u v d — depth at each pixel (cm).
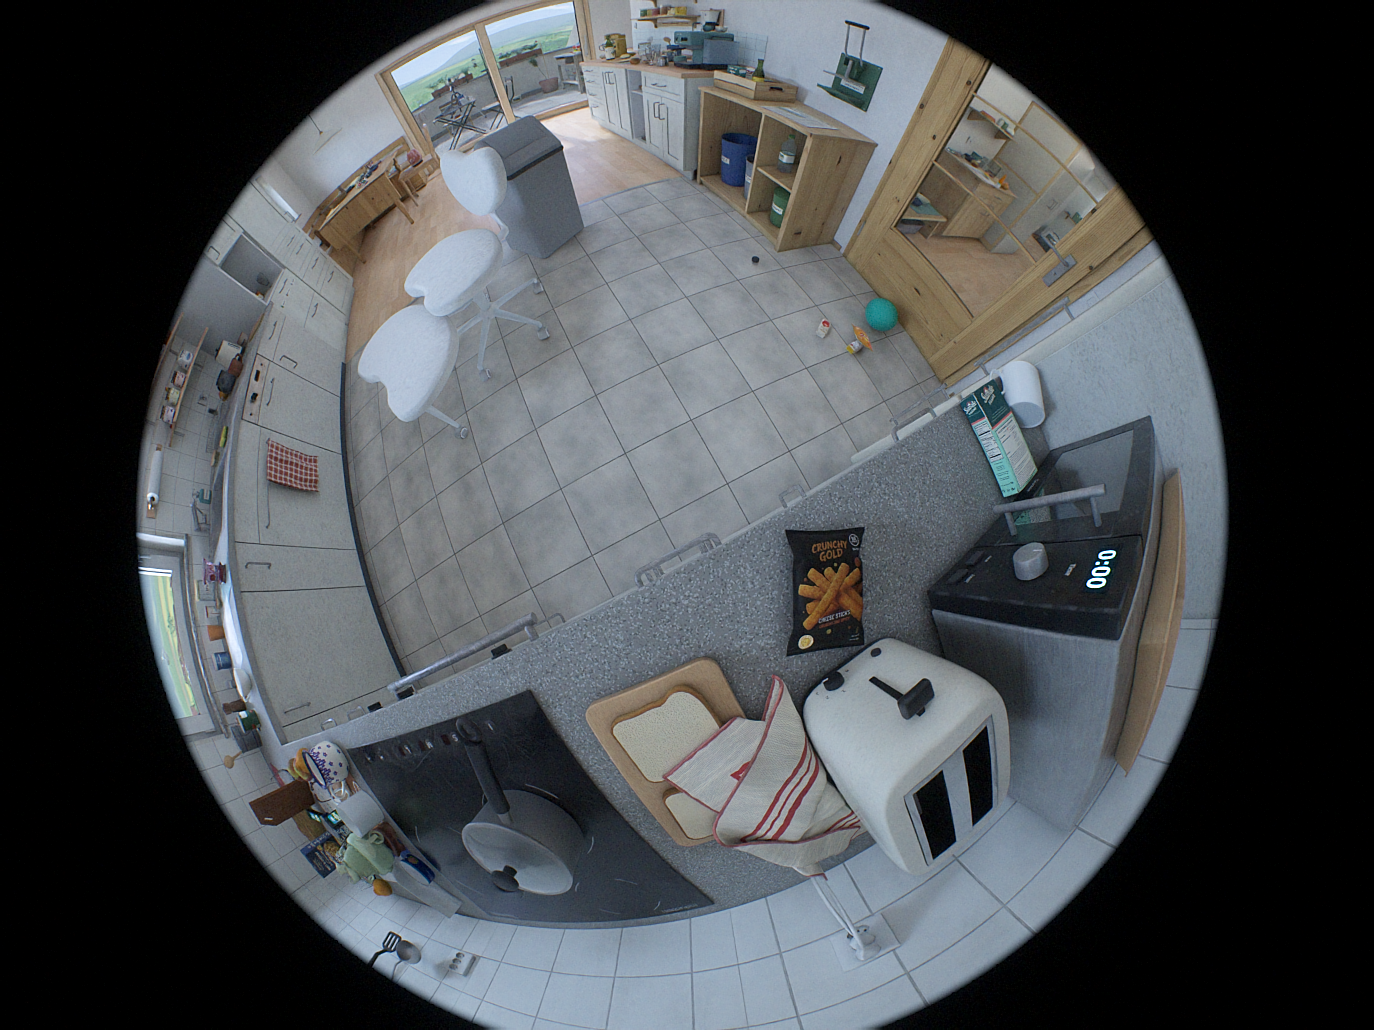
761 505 129.1
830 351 137.1
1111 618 8.4
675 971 15.9
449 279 82.1
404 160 123.7
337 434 119.2
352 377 137.0
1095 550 13.7
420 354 90.9
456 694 34.3
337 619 86.9
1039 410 31.6
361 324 142.3
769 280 141.5
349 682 77.9
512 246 140.7
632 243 144.2
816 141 69.4
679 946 22.2
